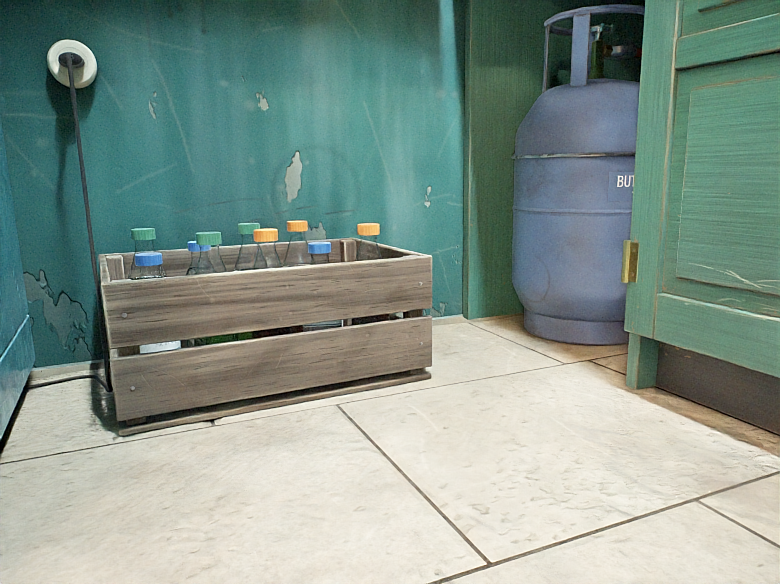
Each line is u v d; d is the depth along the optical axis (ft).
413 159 4.082
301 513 1.951
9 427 2.657
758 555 1.708
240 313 2.660
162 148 3.436
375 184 4.003
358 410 2.784
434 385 3.123
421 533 1.833
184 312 2.554
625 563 1.682
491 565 1.705
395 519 1.909
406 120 4.011
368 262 2.890
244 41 3.512
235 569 1.680
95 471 2.249
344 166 3.894
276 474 2.205
